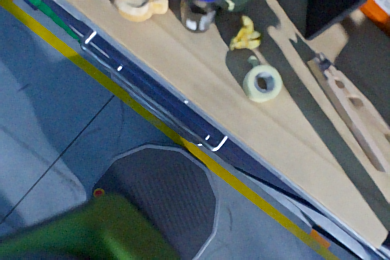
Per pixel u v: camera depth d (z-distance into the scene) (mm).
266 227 1226
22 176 1083
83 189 1115
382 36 353
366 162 334
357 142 334
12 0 1130
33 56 1126
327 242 1266
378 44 351
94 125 1143
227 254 1188
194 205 923
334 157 328
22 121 1099
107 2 299
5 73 1104
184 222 914
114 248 138
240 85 316
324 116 330
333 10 275
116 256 136
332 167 326
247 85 298
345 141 332
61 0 303
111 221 152
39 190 1088
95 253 133
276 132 318
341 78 318
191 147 1200
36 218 1078
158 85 439
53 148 1110
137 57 303
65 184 1106
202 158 1204
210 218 929
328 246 1265
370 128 339
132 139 1163
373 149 320
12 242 141
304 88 329
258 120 316
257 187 1234
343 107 317
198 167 937
